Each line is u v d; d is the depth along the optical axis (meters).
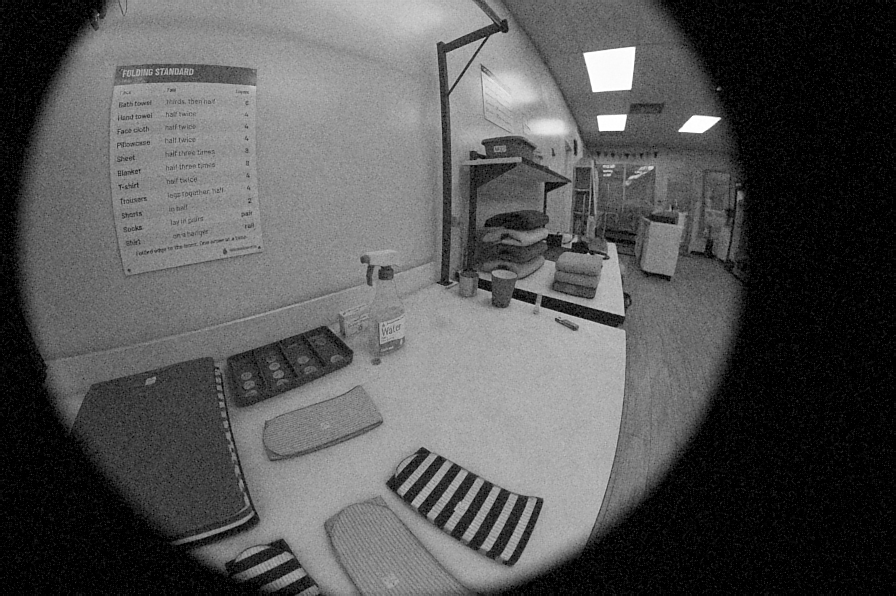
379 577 0.098
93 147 0.246
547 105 1.923
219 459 0.180
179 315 0.405
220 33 0.352
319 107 0.547
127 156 0.296
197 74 0.348
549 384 0.355
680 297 1.726
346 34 0.545
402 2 0.641
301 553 0.122
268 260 0.529
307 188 0.567
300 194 0.558
